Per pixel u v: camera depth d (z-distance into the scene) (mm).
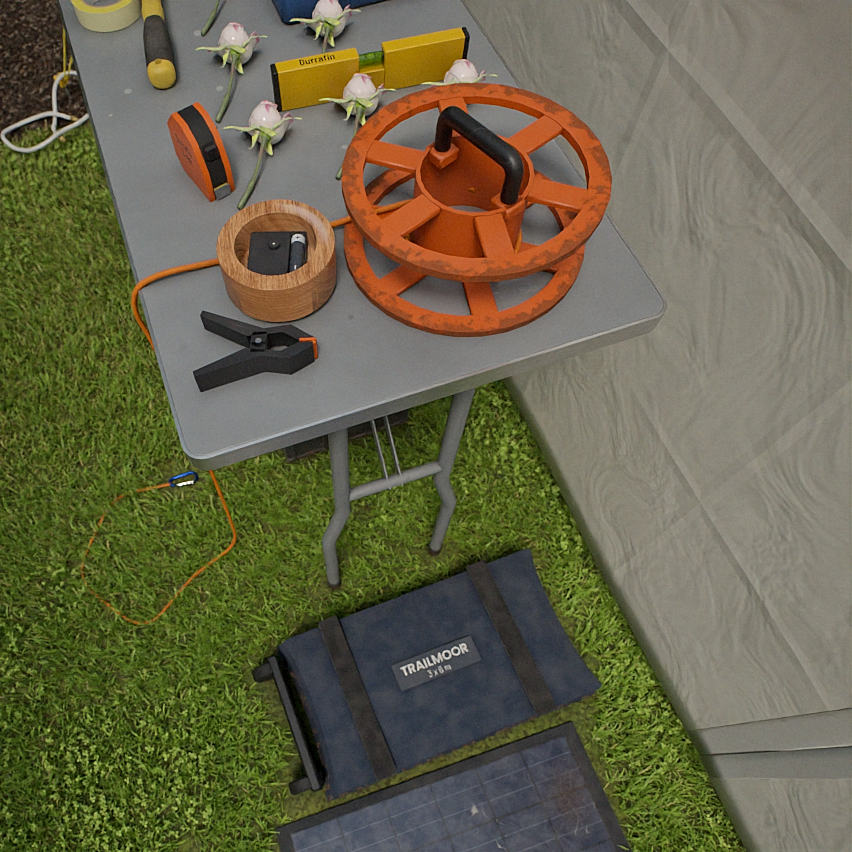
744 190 614
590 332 581
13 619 1262
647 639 1063
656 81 674
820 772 766
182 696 1194
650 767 1109
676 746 1116
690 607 917
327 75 679
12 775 1133
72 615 1260
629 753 1109
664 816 1068
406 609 1148
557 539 1265
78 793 1139
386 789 1115
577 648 1196
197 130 610
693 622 922
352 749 1066
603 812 1088
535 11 827
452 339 585
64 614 1255
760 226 609
